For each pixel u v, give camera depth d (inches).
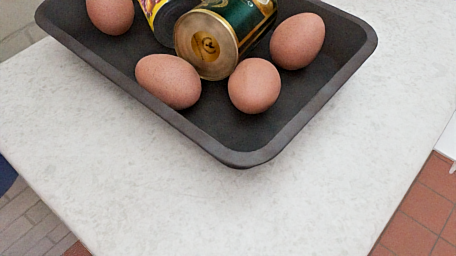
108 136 15.80
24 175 14.89
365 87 17.64
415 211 49.58
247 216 13.60
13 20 25.52
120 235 13.16
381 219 13.66
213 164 14.96
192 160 15.08
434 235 47.51
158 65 15.02
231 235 13.17
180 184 14.40
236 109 16.62
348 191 14.26
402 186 14.50
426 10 21.47
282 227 13.36
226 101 16.91
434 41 19.76
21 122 16.24
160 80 14.85
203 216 13.60
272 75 15.04
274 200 14.00
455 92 17.52
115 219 13.52
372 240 13.28
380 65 18.57
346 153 15.33
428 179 52.58
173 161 15.04
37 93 17.30
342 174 14.72
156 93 15.08
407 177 14.74
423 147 15.60
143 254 12.75
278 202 13.95
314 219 13.56
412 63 18.68
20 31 26.39
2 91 17.37
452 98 17.29
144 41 19.44
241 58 15.63
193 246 12.92
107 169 14.81
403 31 20.24
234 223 13.44
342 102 17.06
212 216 13.60
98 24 18.33
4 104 16.88
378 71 18.31
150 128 16.08
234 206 13.84
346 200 14.03
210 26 14.74
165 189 14.27
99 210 13.73
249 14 15.73
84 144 15.54
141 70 15.34
